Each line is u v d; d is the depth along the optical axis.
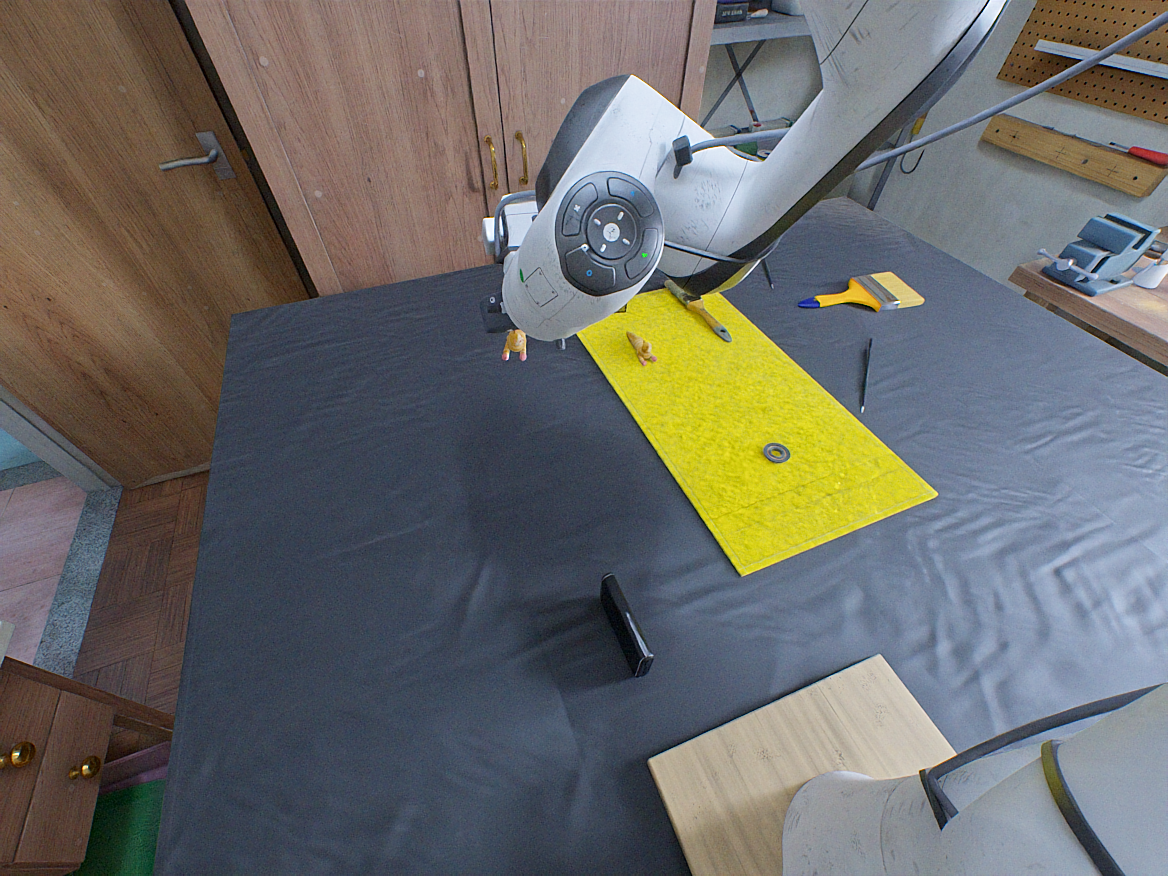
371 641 0.547
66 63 1.023
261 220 1.350
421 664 0.531
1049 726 0.237
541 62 1.024
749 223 0.333
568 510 0.659
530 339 0.905
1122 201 1.376
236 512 0.662
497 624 0.558
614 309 0.335
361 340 0.908
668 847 0.428
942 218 1.832
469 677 0.522
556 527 0.642
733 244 0.351
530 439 0.743
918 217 1.913
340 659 0.535
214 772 0.468
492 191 1.168
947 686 0.511
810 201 0.296
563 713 0.498
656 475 0.696
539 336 0.445
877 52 0.203
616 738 0.483
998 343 0.885
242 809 0.449
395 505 0.667
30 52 0.996
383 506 0.666
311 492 0.682
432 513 0.658
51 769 0.763
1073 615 0.559
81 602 1.541
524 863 0.422
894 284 0.980
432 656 0.536
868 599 0.574
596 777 0.462
